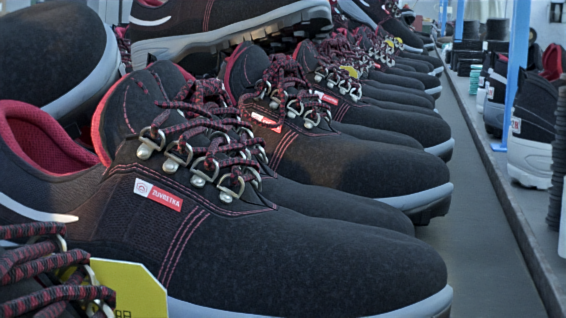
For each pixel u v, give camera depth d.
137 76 0.674
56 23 0.753
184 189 0.642
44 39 0.742
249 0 1.518
